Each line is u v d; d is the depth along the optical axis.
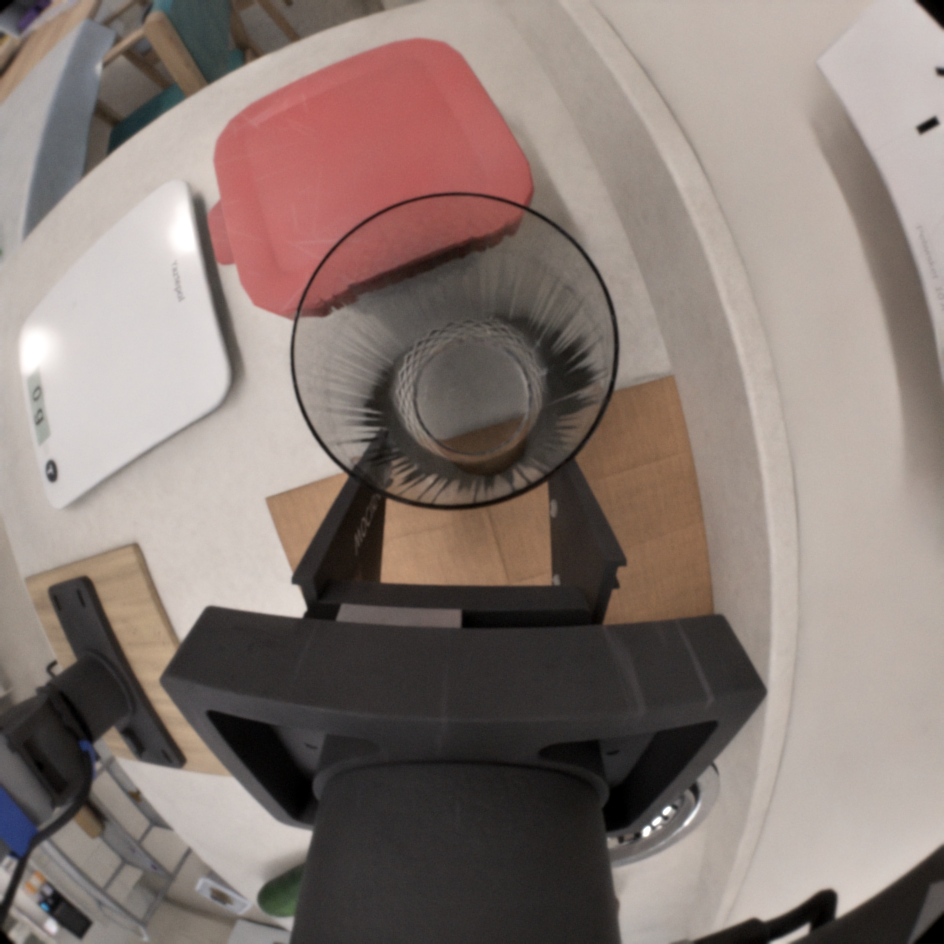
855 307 0.087
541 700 0.052
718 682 0.051
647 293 0.203
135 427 0.207
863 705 0.103
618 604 0.224
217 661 0.055
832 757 0.120
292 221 0.123
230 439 0.224
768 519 0.148
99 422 0.208
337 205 0.121
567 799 0.052
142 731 0.244
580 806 0.052
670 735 0.068
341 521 0.091
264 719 0.053
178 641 0.247
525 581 0.224
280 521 0.225
